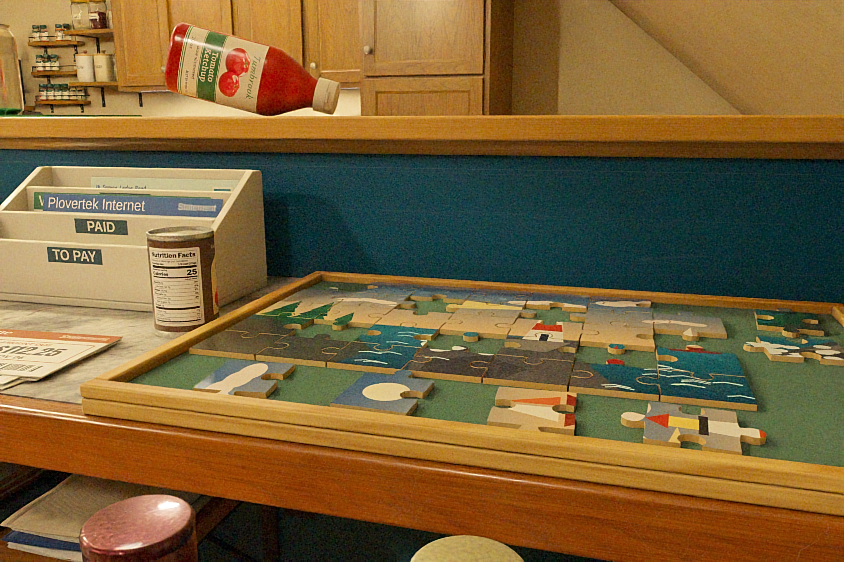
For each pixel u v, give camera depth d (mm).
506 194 729
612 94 3563
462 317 591
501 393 427
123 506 221
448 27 3105
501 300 646
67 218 719
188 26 829
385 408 406
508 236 738
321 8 3558
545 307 629
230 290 699
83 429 433
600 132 655
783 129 613
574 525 356
